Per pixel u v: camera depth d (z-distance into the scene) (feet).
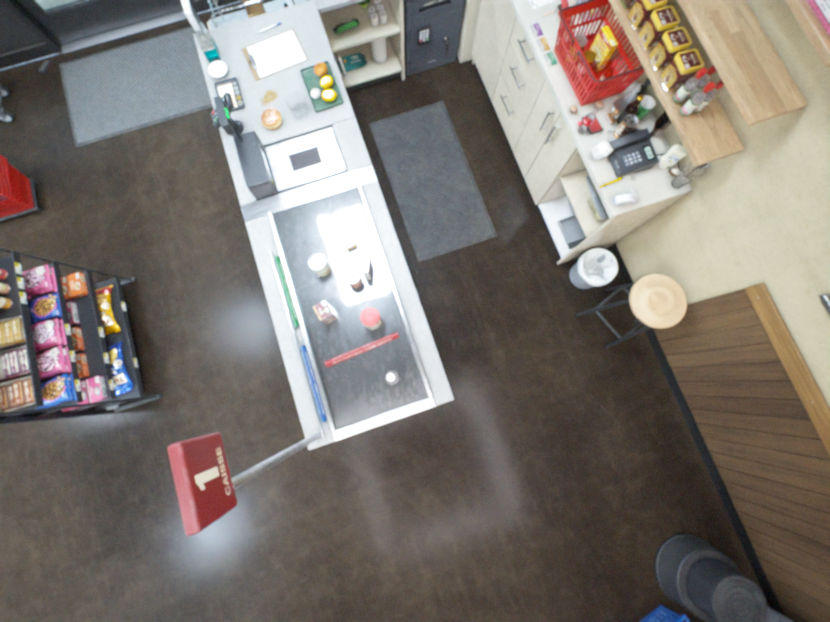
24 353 6.705
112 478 8.786
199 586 8.373
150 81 10.611
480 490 8.673
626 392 9.030
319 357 6.427
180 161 10.192
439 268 9.607
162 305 9.499
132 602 8.328
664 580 8.089
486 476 8.725
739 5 5.044
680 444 8.813
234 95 7.313
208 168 10.149
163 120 10.406
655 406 8.968
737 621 6.981
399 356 6.418
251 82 7.375
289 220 6.866
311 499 8.670
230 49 7.511
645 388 9.043
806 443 6.218
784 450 6.648
